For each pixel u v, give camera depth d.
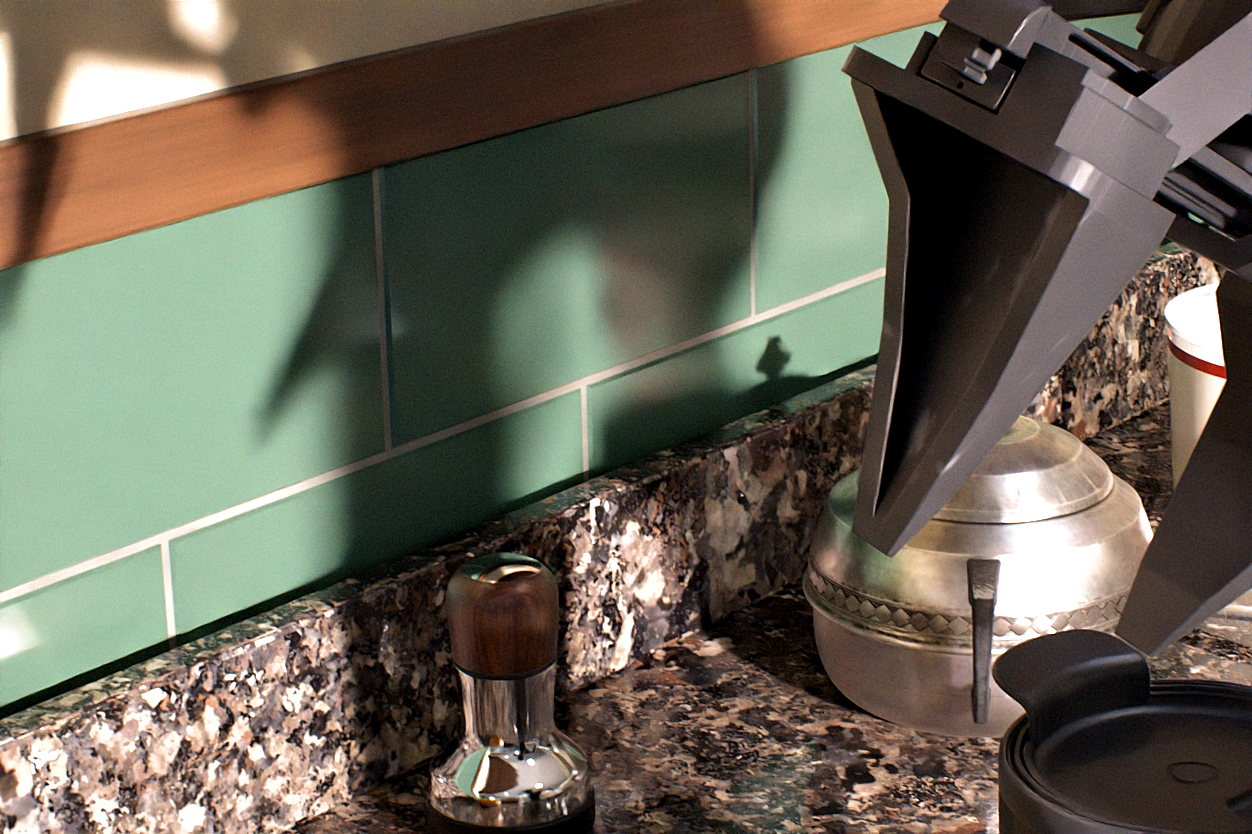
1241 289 0.585
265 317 0.903
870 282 1.163
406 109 0.923
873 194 1.153
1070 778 0.642
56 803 0.833
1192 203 0.518
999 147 0.468
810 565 0.990
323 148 0.898
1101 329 1.262
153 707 0.857
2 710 0.846
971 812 0.917
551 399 1.021
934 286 0.506
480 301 0.980
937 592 0.940
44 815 0.830
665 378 1.068
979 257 0.501
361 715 0.930
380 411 0.952
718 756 0.963
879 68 0.491
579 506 1.000
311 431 0.928
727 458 1.062
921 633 0.943
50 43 0.817
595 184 1.017
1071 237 0.466
